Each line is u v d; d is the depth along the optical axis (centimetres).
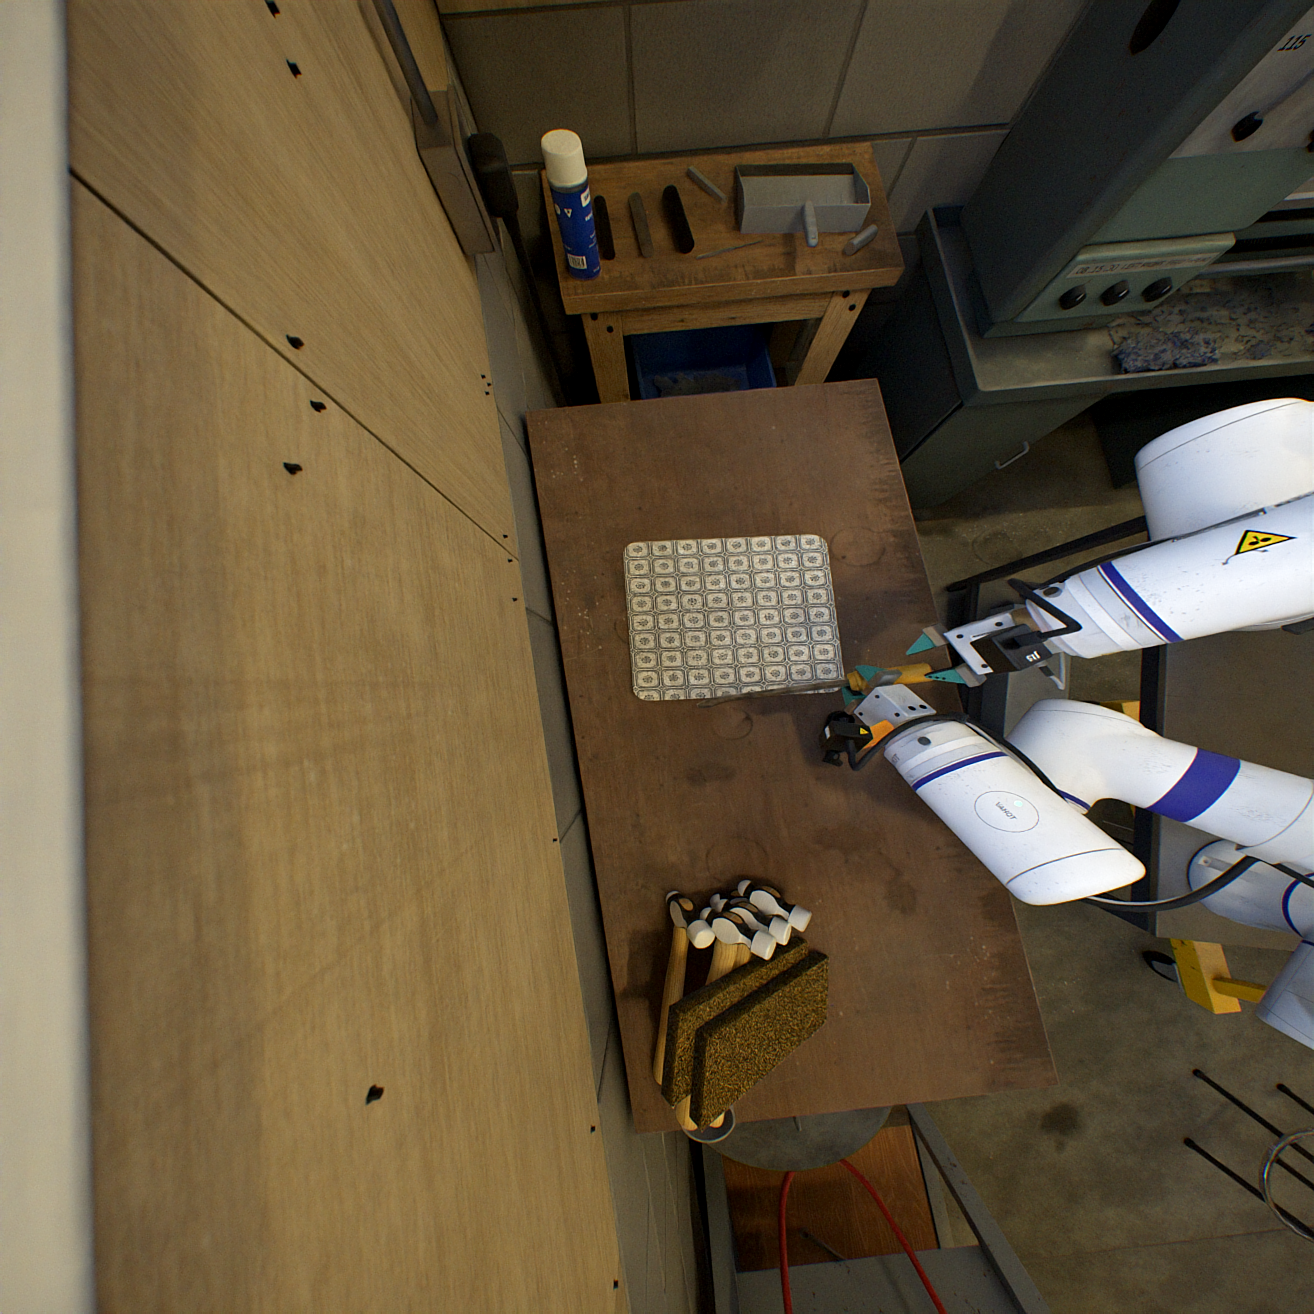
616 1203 48.7
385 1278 17.8
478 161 48.3
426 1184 21.0
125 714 12.6
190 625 14.8
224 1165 13.0
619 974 61.5
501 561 49.1
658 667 66.2
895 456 70.7
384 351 31.2
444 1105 23.2
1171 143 54.4
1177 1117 138.2
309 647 19.7
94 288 13.7
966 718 43.1
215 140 19.5
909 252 112.2
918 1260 92.6
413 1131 20.7
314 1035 16.6
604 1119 49.9
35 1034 7.7
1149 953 140.9
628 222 84.9
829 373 155.1
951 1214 134.9
